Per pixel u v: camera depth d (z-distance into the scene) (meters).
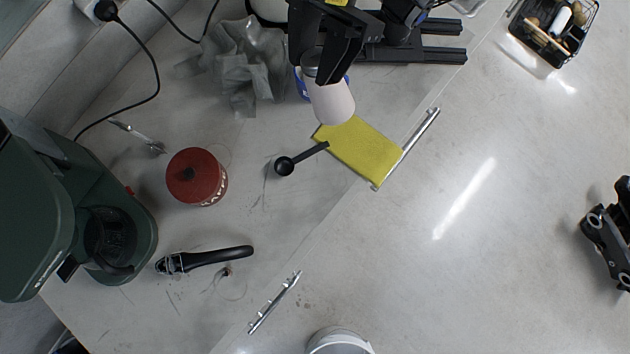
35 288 0.458
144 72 0.843
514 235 1.680
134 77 0.842
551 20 1.858
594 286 1.639
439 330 1.617
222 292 0.769
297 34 0.440
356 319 1.626
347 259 1.666
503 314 1.625
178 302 0.765
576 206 1.701
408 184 1.716
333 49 0.401
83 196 0.748
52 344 1.514
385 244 1.676
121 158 0.812
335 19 0.376
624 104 1.789
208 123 0.824
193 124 0.823
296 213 0.795
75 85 0.746
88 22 0.660
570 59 1.707
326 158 0.812
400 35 0.762
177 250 0.782
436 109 1.035
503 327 1.616
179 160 0.721
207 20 0.855
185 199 0.709
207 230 0.789
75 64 0.706
